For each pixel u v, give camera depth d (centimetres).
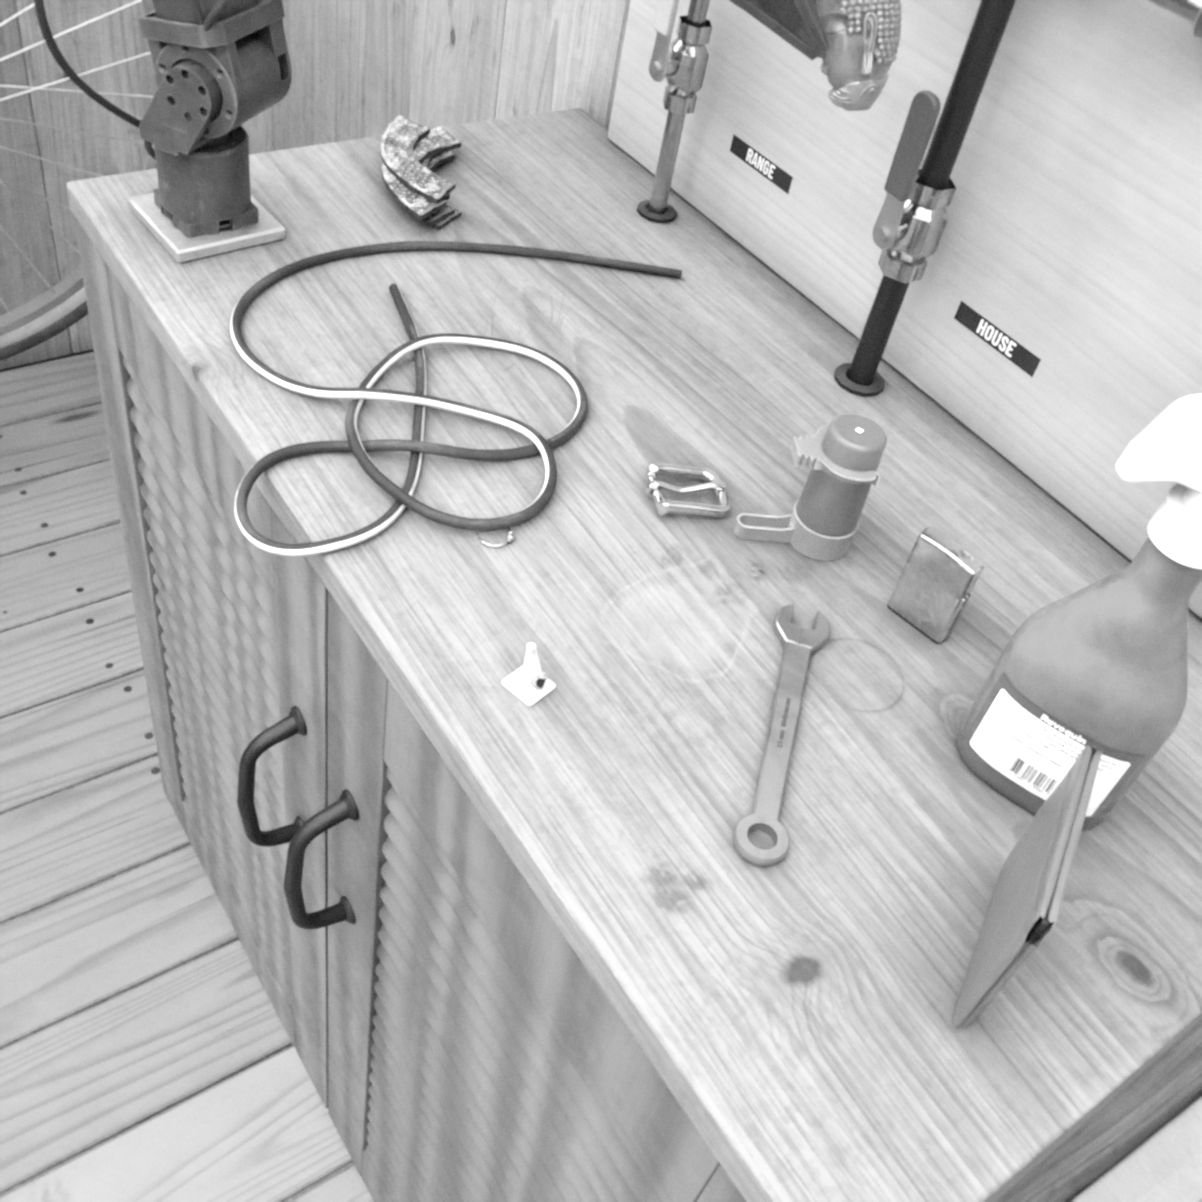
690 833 55.6
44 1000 124.8
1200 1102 84.4
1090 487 75.2
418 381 75.3
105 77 173.0
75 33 166.7
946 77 74.4
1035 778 57.8
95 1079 120.0
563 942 54.2
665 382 80.4
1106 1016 52.2
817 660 64.6
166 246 81.9
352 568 64.1
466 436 73.2
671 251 92.8
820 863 55.5
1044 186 71.2
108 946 129.9
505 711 58.9
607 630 63.8
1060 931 54.9
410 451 70.3
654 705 60.7
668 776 57.7
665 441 75.9
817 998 50.7
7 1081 118.5
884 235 73.8
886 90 78.5
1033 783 58.0
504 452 71.6
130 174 88.7
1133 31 63.8
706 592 66.9
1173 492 49.1
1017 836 58.4
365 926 82.3
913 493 76.2
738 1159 46.0
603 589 65.9
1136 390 70.4
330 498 67.6
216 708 101.9
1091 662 53.3
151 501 98.5
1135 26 63.7
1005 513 76.2
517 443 73.5
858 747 60.8
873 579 69.9
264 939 117.7
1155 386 69.4
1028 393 76.8
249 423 71.0
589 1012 54.3
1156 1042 51.6
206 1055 123.5
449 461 71.4
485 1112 73.8
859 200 83.4
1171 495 48.9
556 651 62.2
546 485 70.0
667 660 62.9
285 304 80.0
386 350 78.1
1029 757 57.4
